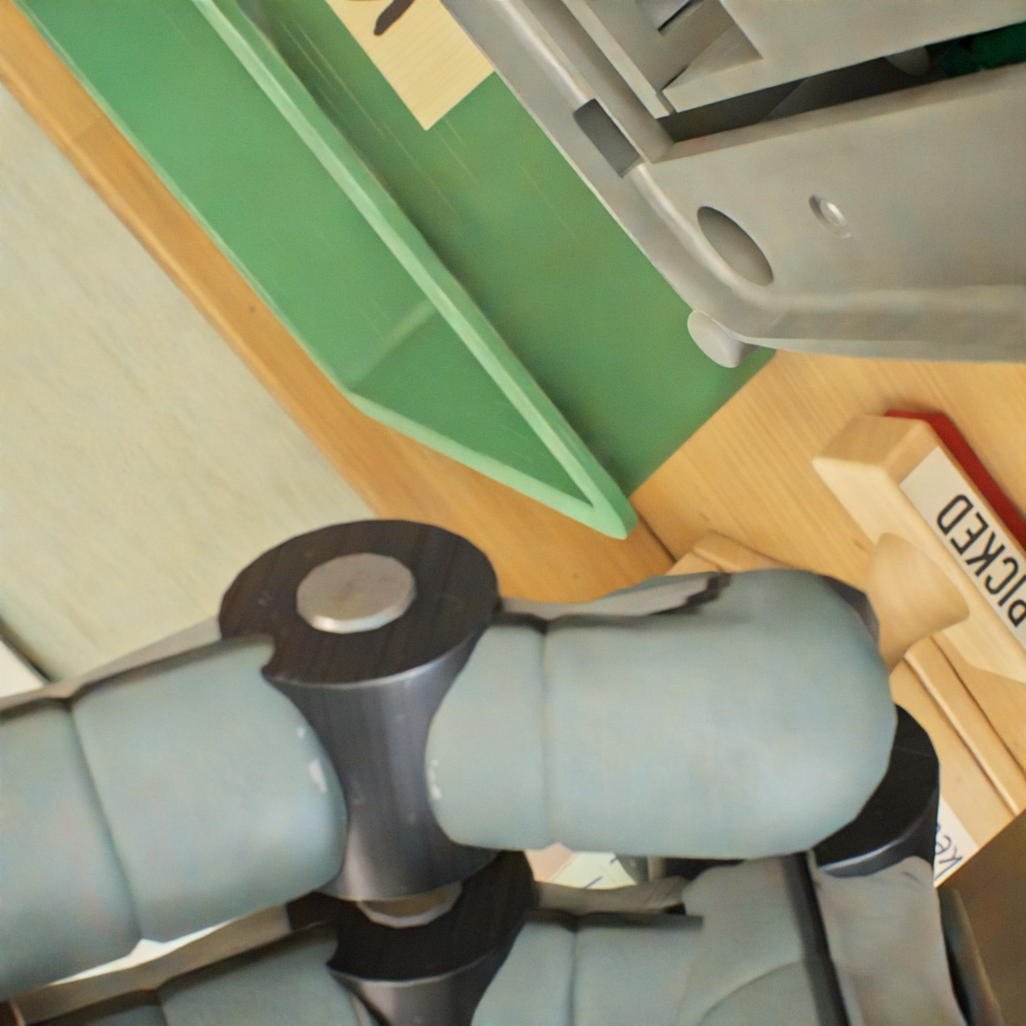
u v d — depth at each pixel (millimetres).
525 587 542
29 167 486
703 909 93
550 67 133
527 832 84
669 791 81
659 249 138
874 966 89
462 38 304
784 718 79
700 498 484
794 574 85
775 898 90
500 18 132
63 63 435
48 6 425
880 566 320
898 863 95
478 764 82
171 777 79
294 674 81
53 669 516
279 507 533
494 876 96
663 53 124
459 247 312
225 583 531
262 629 84
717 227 137
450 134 307
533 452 376
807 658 80
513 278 317
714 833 82
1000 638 318
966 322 108
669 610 84
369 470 516
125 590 520
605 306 325
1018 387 281
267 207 456
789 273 129
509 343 319
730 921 91
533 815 83
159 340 509
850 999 86
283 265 461
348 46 297
